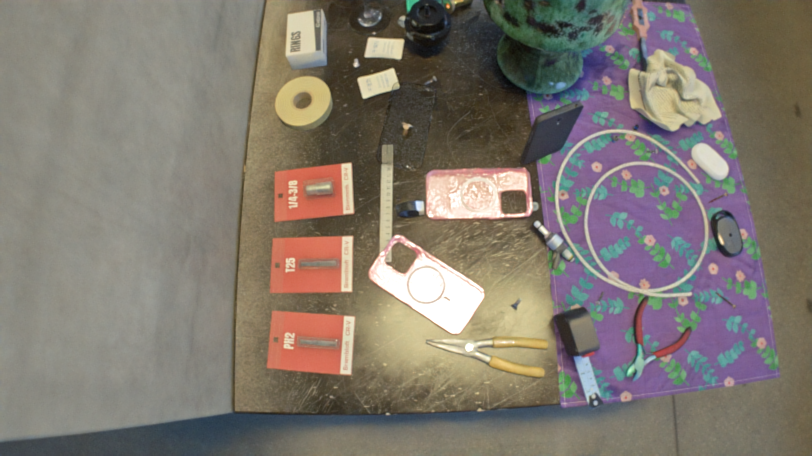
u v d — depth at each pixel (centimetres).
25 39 29.2
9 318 27.6
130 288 43.2
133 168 44.7
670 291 65.7
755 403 132.1
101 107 39.3
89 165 37.6
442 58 78.6
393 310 66.8
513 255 68.4
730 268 66.2
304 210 71.4
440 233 69.8
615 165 71.8
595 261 67.5
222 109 67.2
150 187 47.8
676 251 67.4
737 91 164.9
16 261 28.7
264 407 63.4
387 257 69.0
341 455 134.1
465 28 80.3
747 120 161.1
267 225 71.2
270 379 64.5
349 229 70.5
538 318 65.7
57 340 32.3
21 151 29.5
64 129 34.3
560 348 64.2
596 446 131.8
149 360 45.3
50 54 32.1
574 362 63.6
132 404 41.3
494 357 63.2
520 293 66.8
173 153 52.9
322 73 78.7
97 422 35.7
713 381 61.6
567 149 72.8
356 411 62.9
